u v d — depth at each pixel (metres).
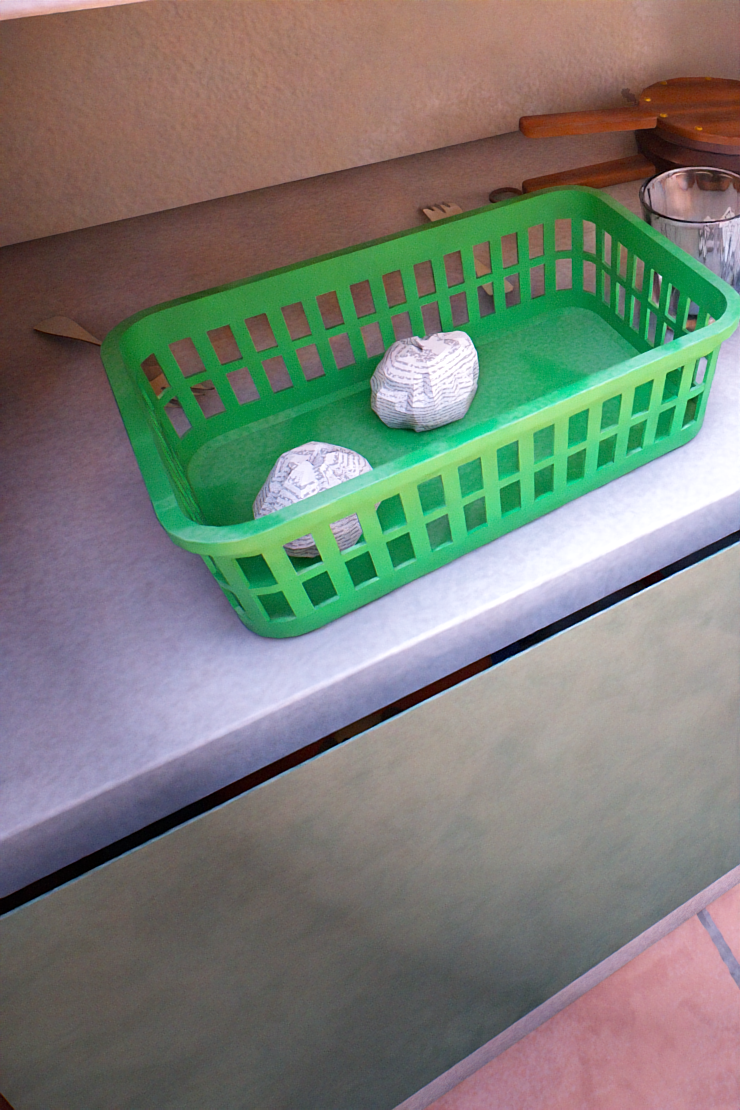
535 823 0.582
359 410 0.653
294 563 0.543
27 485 0.590
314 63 0.900
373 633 0.510
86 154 0.827
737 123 0.943
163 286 0.775
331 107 0.927
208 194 0.898
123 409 0.505
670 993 0.749
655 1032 0.728
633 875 0.678
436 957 0.585
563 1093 0.695
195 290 0.772
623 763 0.608
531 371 0.694
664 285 0.667
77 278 0.781
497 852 0.573
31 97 0.787
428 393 0.612
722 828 0.724
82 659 0.492
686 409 0.664
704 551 1.043
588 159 0.991
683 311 0.655
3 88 0.774
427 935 0.570
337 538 0.529
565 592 0.557
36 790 0.435
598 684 0.556
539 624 0.557
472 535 0.545
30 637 0.501
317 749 0.622
